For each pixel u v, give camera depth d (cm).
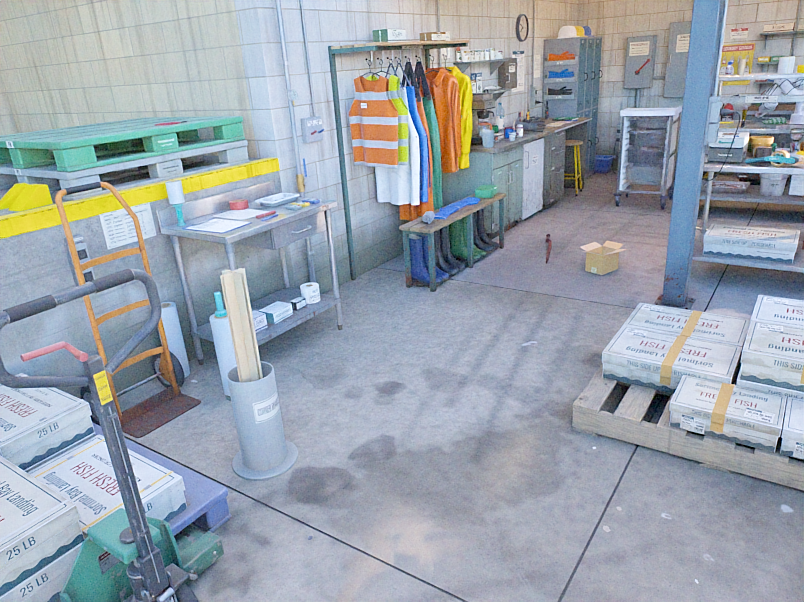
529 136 605.8
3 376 131.4
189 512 224.7
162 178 348.9
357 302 453.2
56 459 237.2
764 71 732.0
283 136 412.9
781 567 202.6
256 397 254.3
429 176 484.8
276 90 401.1
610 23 808.6
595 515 230.7
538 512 234.2
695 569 204.1
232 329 248.8
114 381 337.2
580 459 262.8
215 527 235.4
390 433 290.4
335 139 457.3
